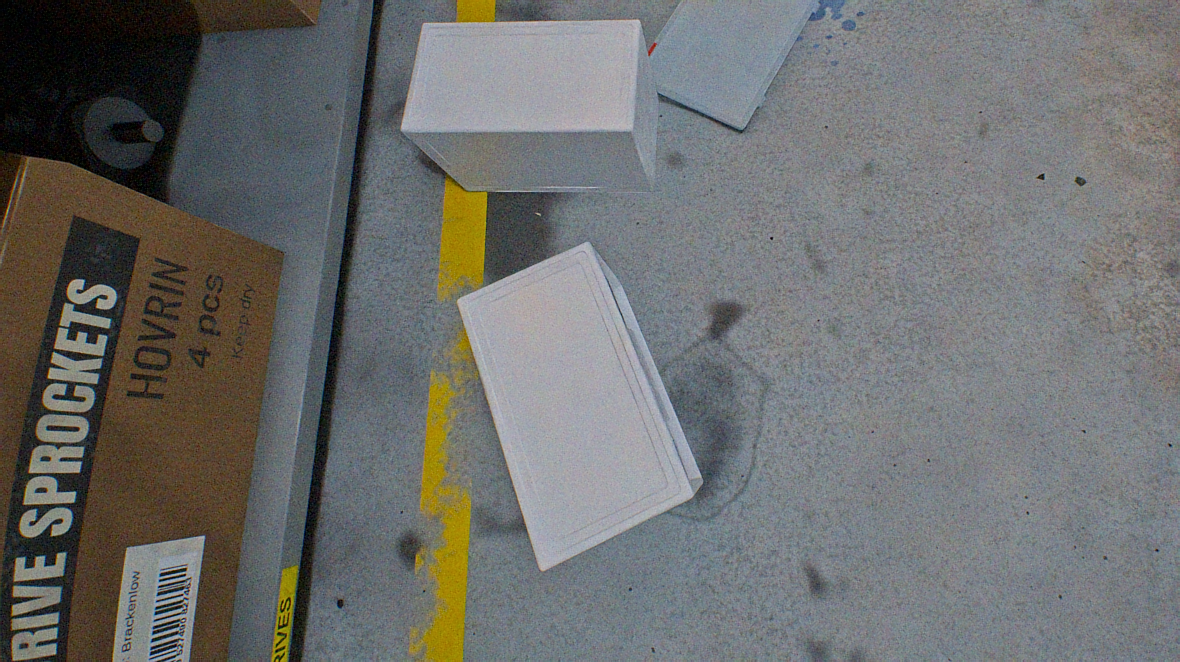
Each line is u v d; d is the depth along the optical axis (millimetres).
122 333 493
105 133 679
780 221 780
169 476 520
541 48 692
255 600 570
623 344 568
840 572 644
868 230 767
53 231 448
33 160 442
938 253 750
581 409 556
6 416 401
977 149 791
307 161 727
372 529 696
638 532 672
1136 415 671
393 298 788
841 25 872
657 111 837
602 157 711
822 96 836
